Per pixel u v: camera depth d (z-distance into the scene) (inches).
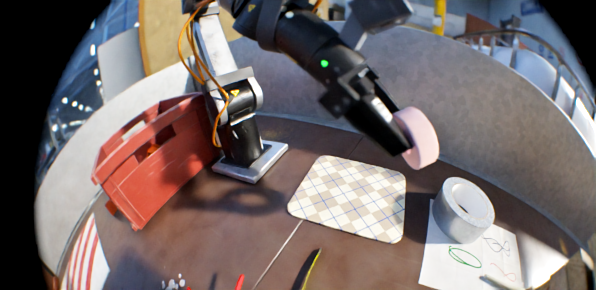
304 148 16.00
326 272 8.54
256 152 13.53
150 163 9.17
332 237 9.91
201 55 8.16
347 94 4.47
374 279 8.23
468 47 7.67
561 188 7.47
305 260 8.97
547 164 8.16
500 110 9.48
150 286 6.79
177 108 9.38
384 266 8.68
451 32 73.78
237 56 17.79
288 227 10.34
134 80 32.18
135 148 7.31
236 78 9.63
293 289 7.91
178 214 10.76
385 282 8.08
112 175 6.15
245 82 10.71
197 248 9.07
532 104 6.60
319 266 8.76
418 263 8.66
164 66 28.41
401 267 8.58
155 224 9.99
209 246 9.24
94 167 4.98
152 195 10.05
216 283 7.78
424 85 12.41
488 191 12.54
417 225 10.35
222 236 9.76
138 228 9.15
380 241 9.69
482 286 7.11
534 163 9.46
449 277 7.88
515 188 12.55
